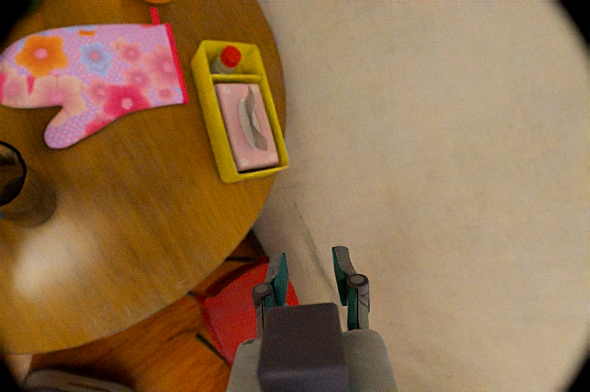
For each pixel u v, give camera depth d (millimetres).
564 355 549
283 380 95
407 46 526
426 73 526
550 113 411
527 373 644
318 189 899
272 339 109
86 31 444
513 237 544
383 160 685
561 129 409
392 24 524
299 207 1016
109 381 936
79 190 435
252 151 555
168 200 516
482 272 629
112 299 442
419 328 864
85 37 440
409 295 831
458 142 543
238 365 124
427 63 515
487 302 652
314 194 924
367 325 164
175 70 533
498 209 543
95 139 458
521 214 514
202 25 601
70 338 397
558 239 481
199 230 541
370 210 787
